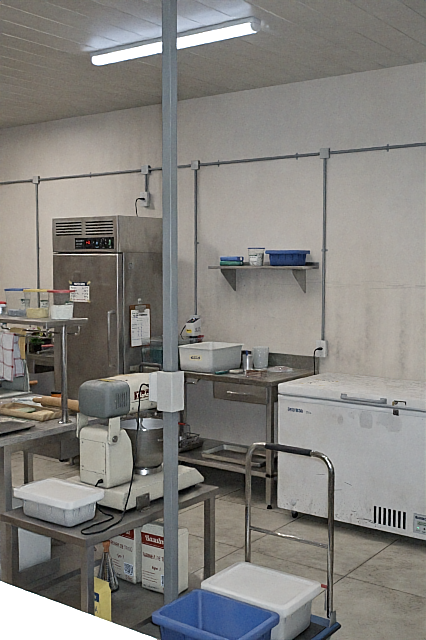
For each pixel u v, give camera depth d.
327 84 5.353
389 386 4.763
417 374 5.092
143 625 3.198
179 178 6.182
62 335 3.497
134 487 3.240
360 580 3.989
